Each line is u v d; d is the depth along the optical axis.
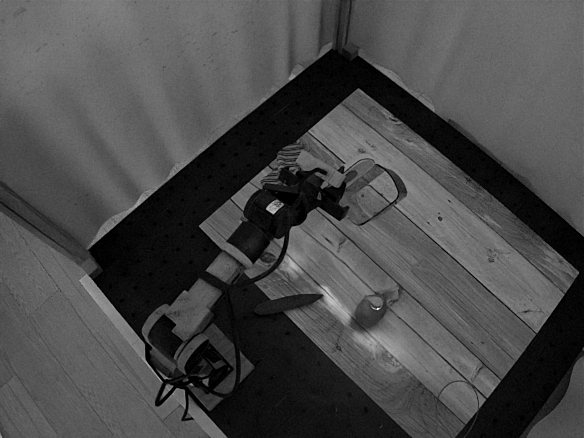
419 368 1.094
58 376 1.814
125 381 1.808
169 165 1.292
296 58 1.413
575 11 0.814
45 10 0.669
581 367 1.040
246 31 1.101
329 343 1.122
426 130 1.344
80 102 0.883
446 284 1.170
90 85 0.856
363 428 1.048
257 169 1.305
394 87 1.403
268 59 1.287
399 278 1.179
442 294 1.160
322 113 1.371
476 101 1.224
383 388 1.079
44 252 2.020
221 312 1.158
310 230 1.232
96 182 1.089
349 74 1.424
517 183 1.276
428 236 1.219
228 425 1.057
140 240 1.233
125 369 1.826
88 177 1.056
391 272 1.185
